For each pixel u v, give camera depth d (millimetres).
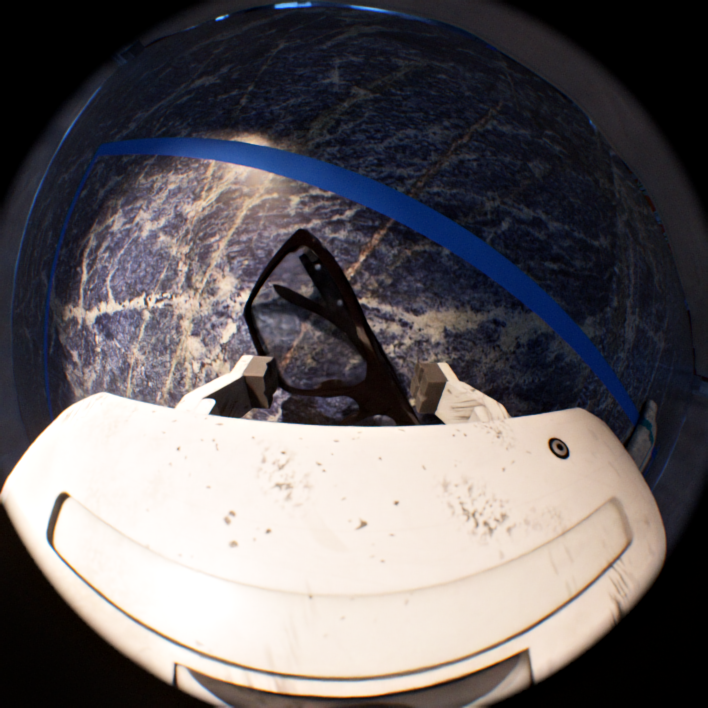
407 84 91
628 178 88
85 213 97
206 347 118
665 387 131
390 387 80
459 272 113
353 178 105
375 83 91
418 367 99
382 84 91
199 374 120
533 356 120
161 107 84
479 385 122
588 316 116
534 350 119
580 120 81
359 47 81
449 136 99
